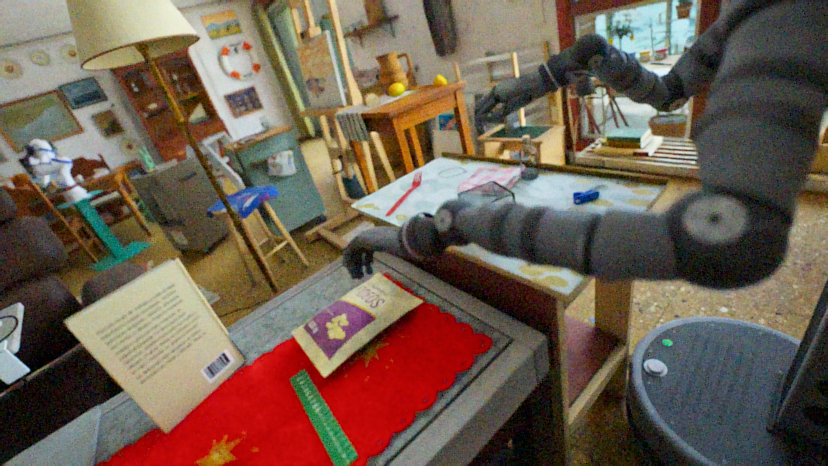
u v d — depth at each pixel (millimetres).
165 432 518
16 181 2994
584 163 2298
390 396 488
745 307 1067
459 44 2633
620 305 784
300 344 594
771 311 1028
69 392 894
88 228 3891
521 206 354
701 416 663
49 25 3661
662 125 2067
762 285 1117
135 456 502
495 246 361
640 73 612
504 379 465
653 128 2129
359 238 516
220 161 3305
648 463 754
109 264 3129
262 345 662
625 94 656
